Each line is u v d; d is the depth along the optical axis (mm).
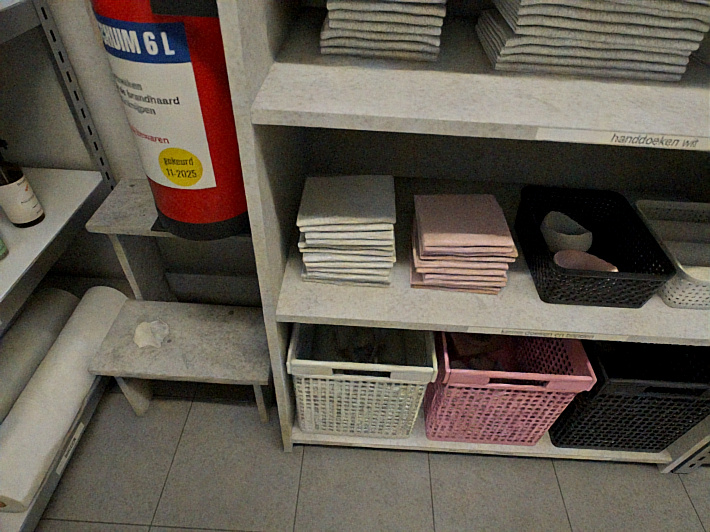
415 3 562
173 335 983
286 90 509
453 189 993
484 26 661
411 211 924
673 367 1024
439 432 1030
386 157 991
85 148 1016
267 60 540
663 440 969
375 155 989
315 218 667
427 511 963
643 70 588
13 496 781
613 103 525
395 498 980
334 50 601
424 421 1053
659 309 749
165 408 1111
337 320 709
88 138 949
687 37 549
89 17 753
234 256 1232
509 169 1000
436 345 934
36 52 872
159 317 1019
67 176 1018
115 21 450
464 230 694
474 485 1007
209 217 619
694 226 832
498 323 711
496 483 1013
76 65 887
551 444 1024
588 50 566
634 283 697
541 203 869
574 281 699
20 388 949
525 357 1114
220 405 1124
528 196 861
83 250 1239
